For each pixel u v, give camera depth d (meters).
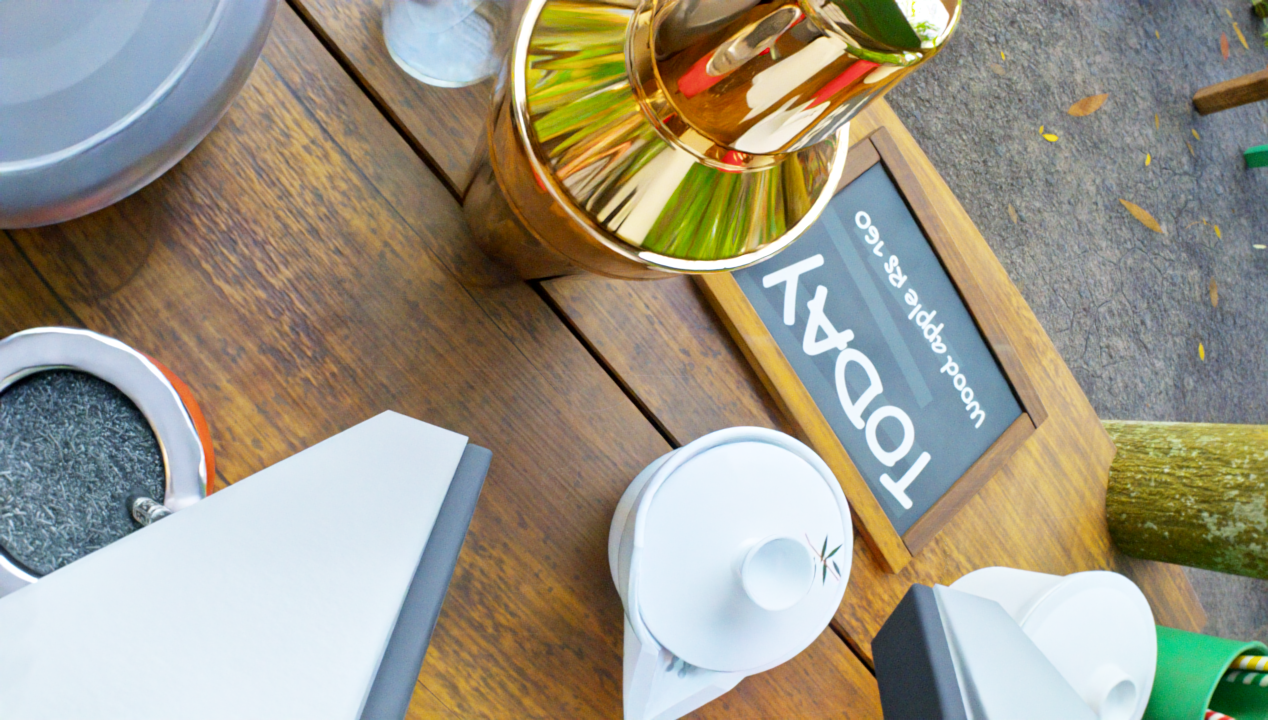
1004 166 1.574
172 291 0.315
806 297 0.393
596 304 0.369
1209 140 1.804
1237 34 1.877
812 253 0.394
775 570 0.312
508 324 0.357
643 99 0.190
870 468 0.401
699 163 0.197
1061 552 0.450
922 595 0.065
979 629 0.062
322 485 0.052
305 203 0.332
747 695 0.387
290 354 0.329
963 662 0.059
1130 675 0.347
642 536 0.292
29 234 0.297
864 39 0.140
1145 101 1.726
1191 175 1.771
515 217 0.254
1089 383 1.632
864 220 0.404
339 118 0.337
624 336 0.372
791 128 0.170
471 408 0.351
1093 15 1.684
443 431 0.063
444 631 0.345
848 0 0.138
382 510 0.052
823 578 0.332
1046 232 1.604
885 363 0.405
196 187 0.319
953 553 0.425
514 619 0.354
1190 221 1.762
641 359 0.375
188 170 0.318
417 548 0.050
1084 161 1.648
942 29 0.145
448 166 0.351
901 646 0.064
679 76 0.173
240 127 0.325
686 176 0.199
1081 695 0.334
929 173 0.426
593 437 0.367
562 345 0.364
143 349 0.311
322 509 0.050
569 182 0.206
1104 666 0.339
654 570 0.311
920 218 0.411
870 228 0.405
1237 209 1.831
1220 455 0.397
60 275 0.301
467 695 0.347
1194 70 1.800
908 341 0.410
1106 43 1.693
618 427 0.371
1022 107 1.597
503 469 0.355
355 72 0.341
